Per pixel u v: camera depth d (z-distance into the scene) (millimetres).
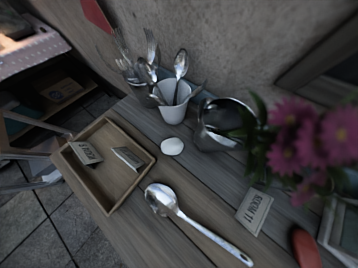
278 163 72
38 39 715
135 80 214
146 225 213
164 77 349
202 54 219
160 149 284
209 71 240
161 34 245
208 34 184
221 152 282
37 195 937
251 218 197
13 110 924
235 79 215
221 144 145
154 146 288
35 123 813
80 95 1240
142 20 249
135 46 344
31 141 1160
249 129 108
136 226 212
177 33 219
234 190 243
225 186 246
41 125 847
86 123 1268
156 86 231
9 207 897
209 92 286
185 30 204
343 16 101
